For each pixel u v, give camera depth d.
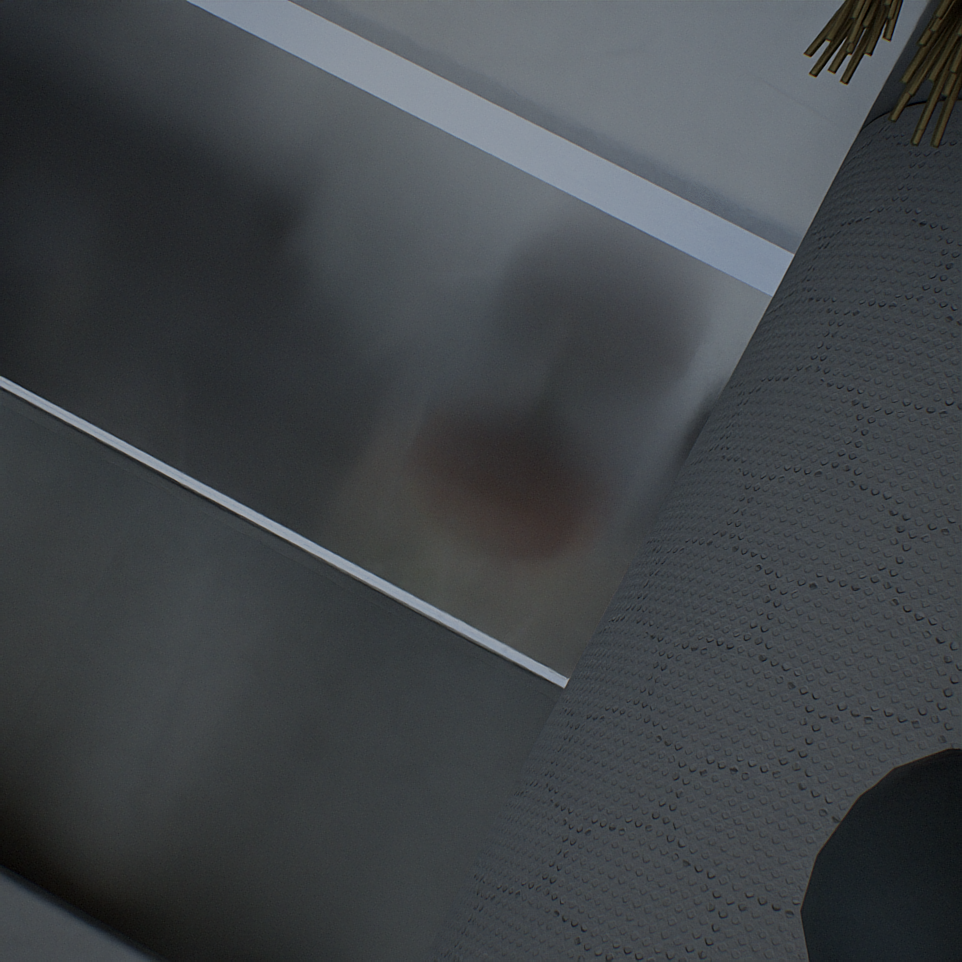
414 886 0.482
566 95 0.431
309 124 0.463
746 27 0.364
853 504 0.323
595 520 0.443
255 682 0.492
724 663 0.322
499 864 0.337
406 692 0.506
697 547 0.339
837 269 0.350
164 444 0.448
